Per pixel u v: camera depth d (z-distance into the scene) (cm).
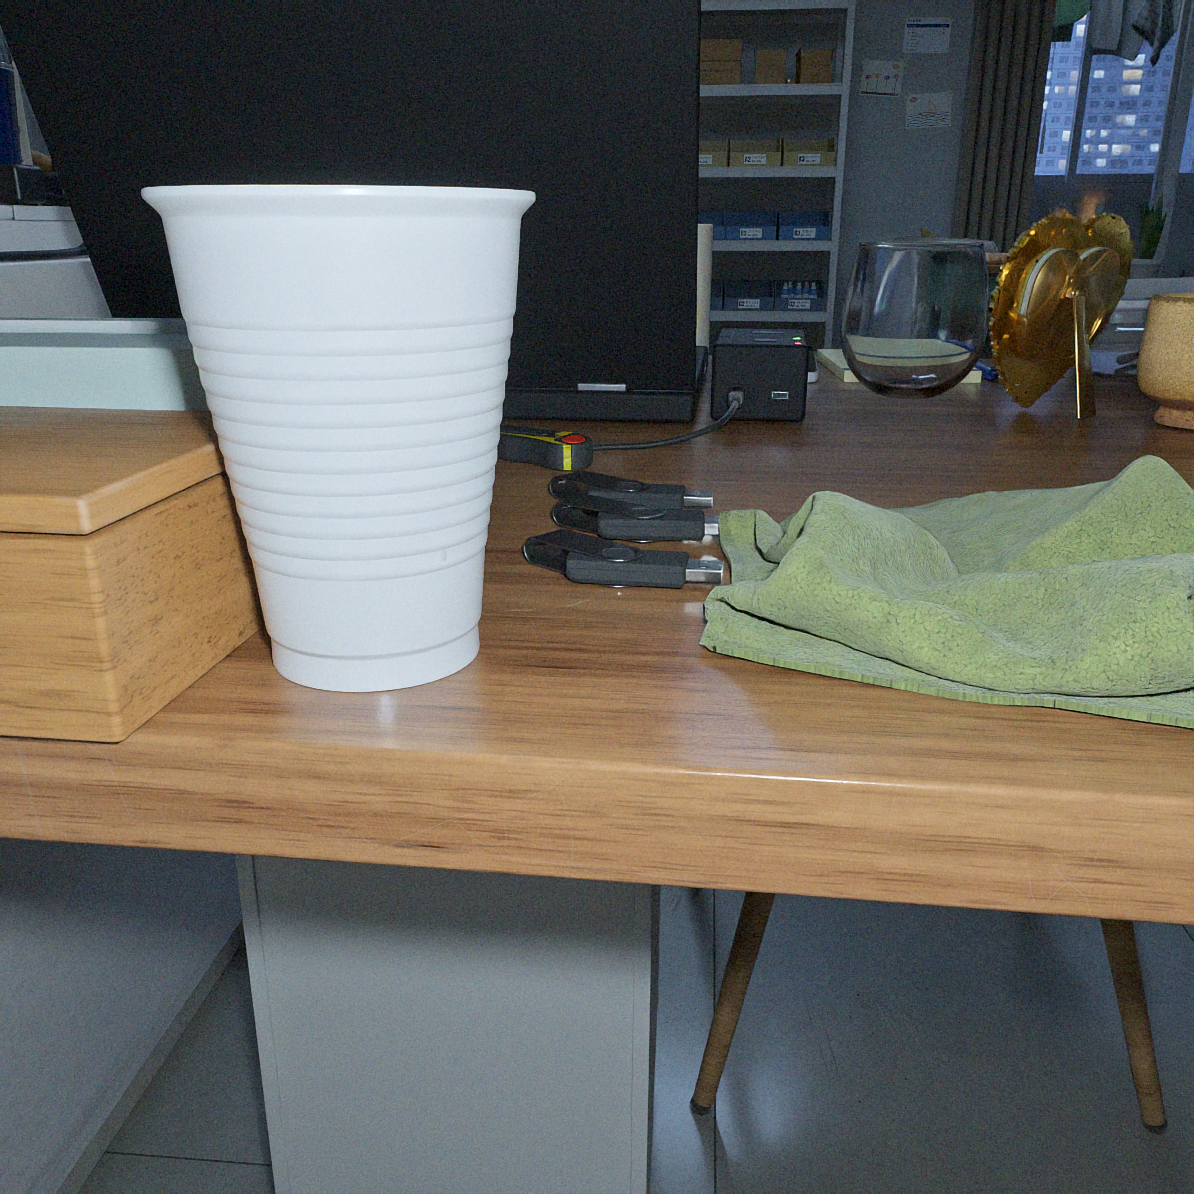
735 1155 105.6
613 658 30.8
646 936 72.1
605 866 25.6
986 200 518.5
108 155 60.1
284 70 55.9
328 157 58.7
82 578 24.4
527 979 74.2
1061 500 38.3
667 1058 117.7
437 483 26.9
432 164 58.3
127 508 25.5
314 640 28.1
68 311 83.2
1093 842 23.9
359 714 27.3
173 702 27.9
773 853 25.0
